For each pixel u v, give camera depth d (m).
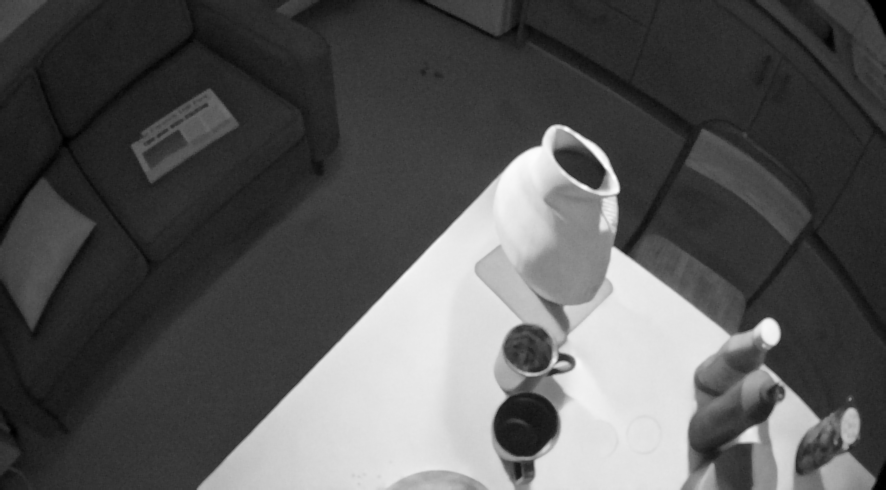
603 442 0.787
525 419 0.791
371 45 2.276
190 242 1.456
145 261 1.326
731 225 1.897
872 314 1.620
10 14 1.031
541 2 2.034
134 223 1.308
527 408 0.766
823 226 1.669
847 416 0.599
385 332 0.867
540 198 0.700
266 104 1.503
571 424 0.802
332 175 1.922
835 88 1.229
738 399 0.640
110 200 1.350
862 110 1.155
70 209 1.219
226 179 1.398
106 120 1.473
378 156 1.970
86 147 1.428
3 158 1.136
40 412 1.130
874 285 1.489
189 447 1.430
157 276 1.408
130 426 1.437
